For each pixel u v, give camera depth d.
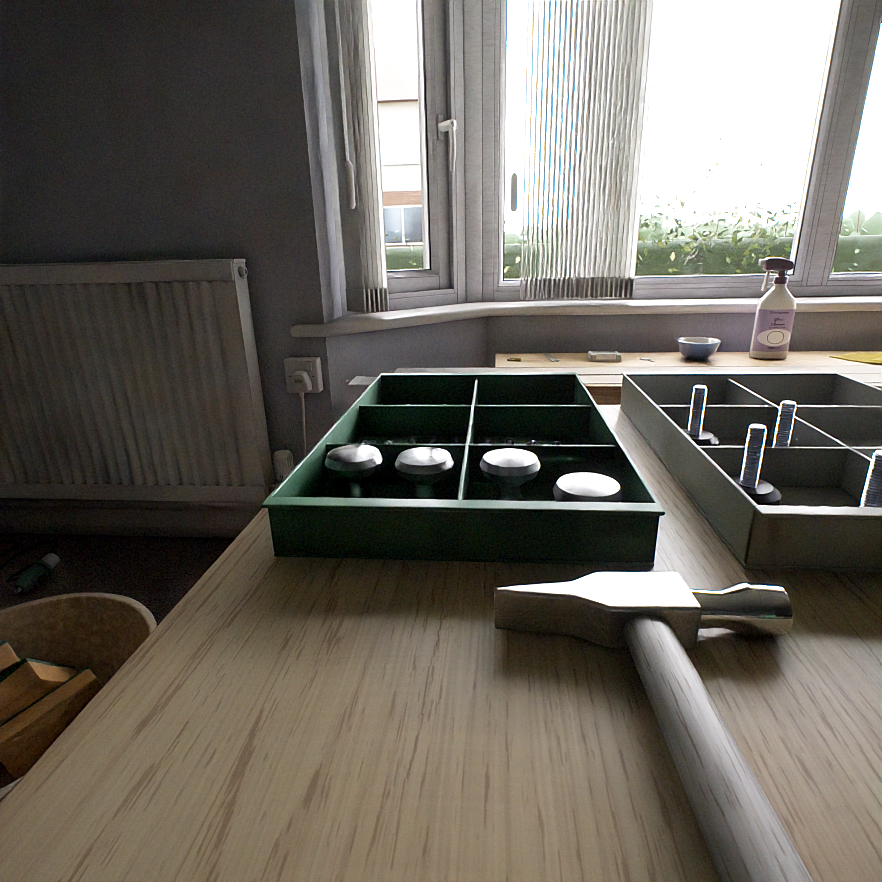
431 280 1.724
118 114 1.257
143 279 1.278
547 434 0.377
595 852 0.121
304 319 1.375
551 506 0.219
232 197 1.294
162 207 1.316
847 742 0.146
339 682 0.171
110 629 1.002
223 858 0.122
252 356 1.357
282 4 1.158
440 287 1.753
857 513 0.207
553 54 1.491
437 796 0.134
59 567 1.457
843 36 1.510
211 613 0.205
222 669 0.177
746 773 0.123
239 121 1.239
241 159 1.265
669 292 1.762
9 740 0.818
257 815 0.131
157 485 1.458
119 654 0.992
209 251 1.340
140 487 1.464
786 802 0.131
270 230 1.312
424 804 0.133
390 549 0.235
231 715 0.159
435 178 1.643
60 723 0.867
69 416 1.414
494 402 0.455
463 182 1.686
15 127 1.285
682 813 0.129
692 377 0.434
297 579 0.225
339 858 0.121
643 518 0.221
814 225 1.664
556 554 0.229
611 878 0.116
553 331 1.717
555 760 0.143
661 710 0.143
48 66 1.236
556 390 0.447
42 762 0.146
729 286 1.741
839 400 0.420
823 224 1.661
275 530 0.237
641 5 1.404
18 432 1.442
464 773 0.140
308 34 1.243
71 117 1.267
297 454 1.499
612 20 1.481
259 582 0.223
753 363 1.457
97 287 1.298
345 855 0.122
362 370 1.478
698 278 1.754
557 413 0.372
